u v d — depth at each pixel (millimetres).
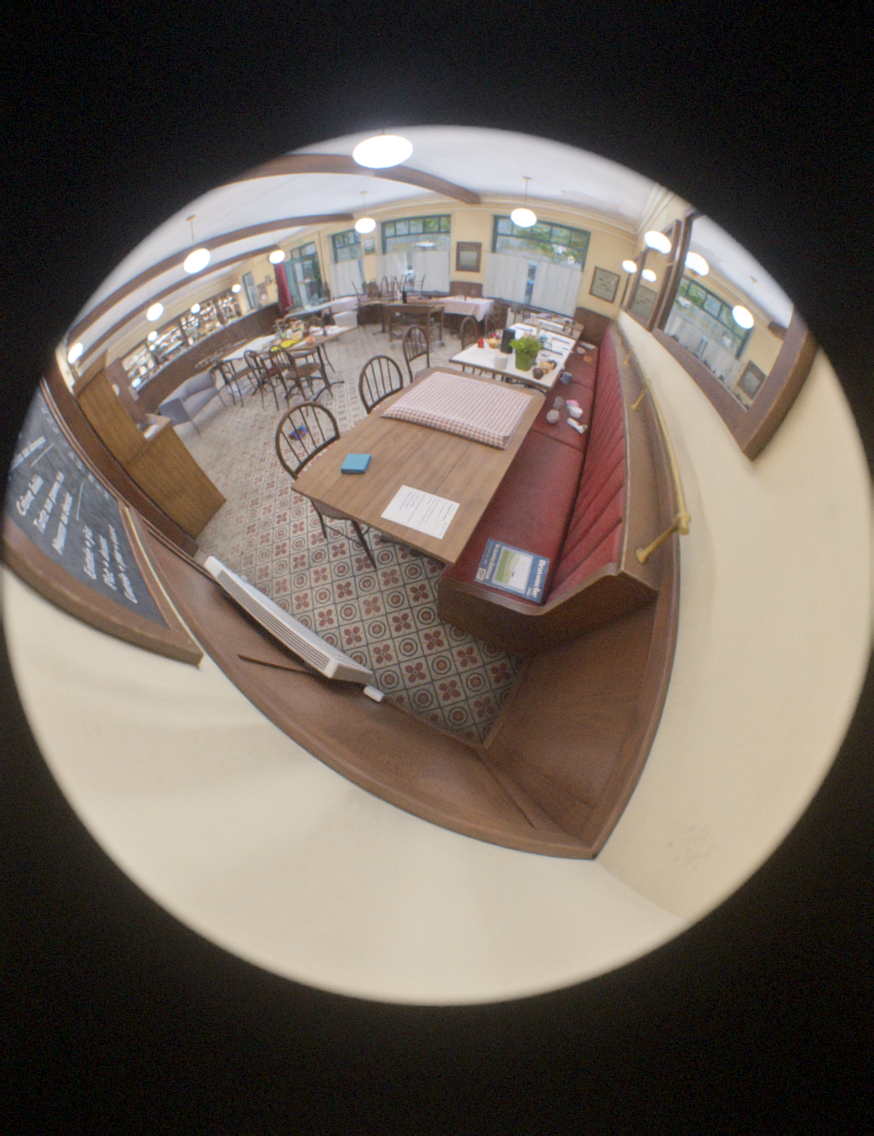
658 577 448
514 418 1093
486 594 931
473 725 1194
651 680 338
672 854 85
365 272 3130
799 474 100
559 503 1247
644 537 492
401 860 140
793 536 121
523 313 2726
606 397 1274
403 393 1196
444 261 2588
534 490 1279
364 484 894
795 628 97
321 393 2613
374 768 298
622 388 889
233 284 3293
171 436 1093
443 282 3016
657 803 177
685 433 480
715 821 71
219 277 2650
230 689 284
